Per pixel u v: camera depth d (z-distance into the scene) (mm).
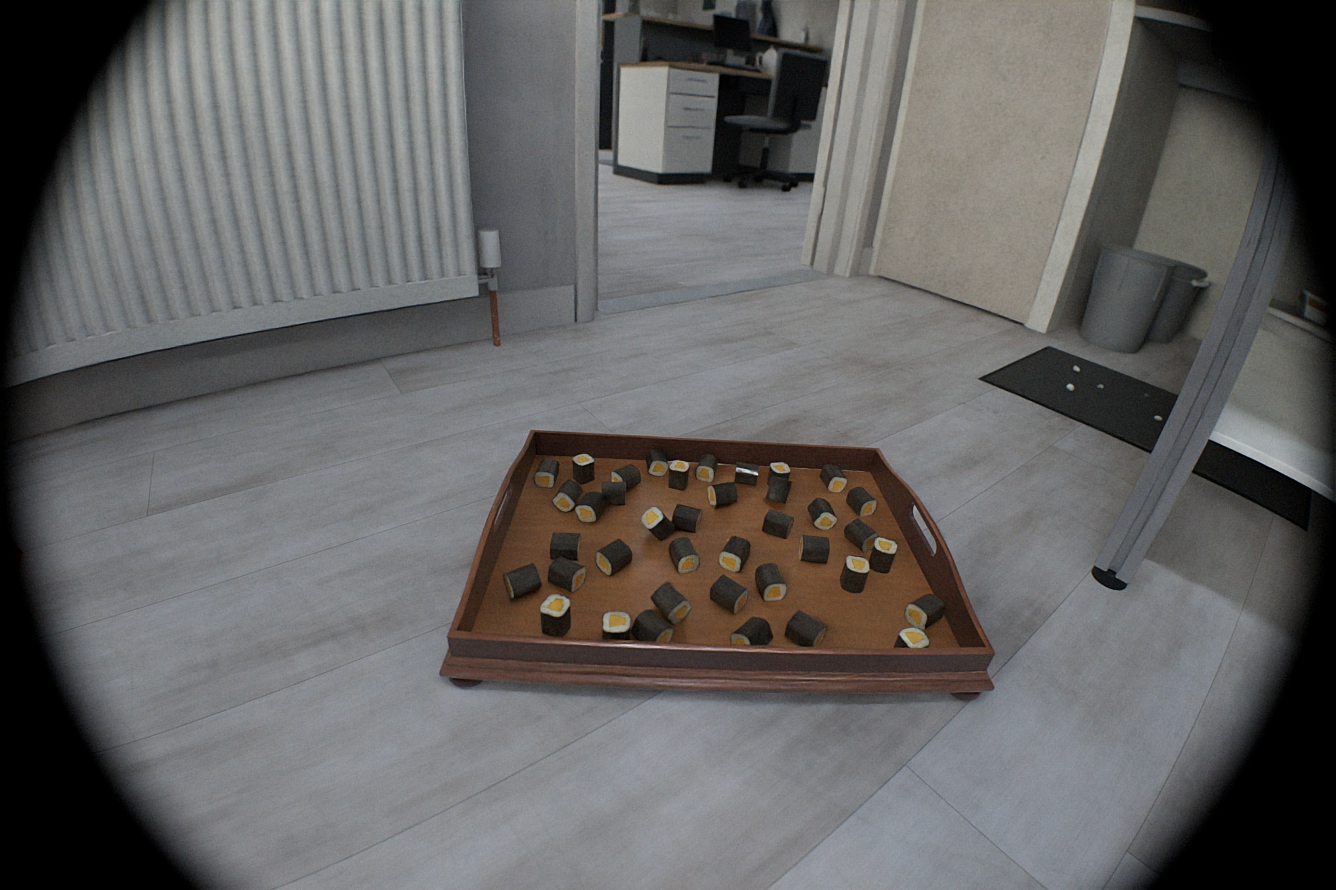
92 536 661
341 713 507
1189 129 1620
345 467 848
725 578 626
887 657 535
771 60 4070
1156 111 1541
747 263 2103
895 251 1959
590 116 1234
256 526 718
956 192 1733
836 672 544
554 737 509
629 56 3754
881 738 525
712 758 502
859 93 1759
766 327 1507
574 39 1152
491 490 825
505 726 515
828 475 824
